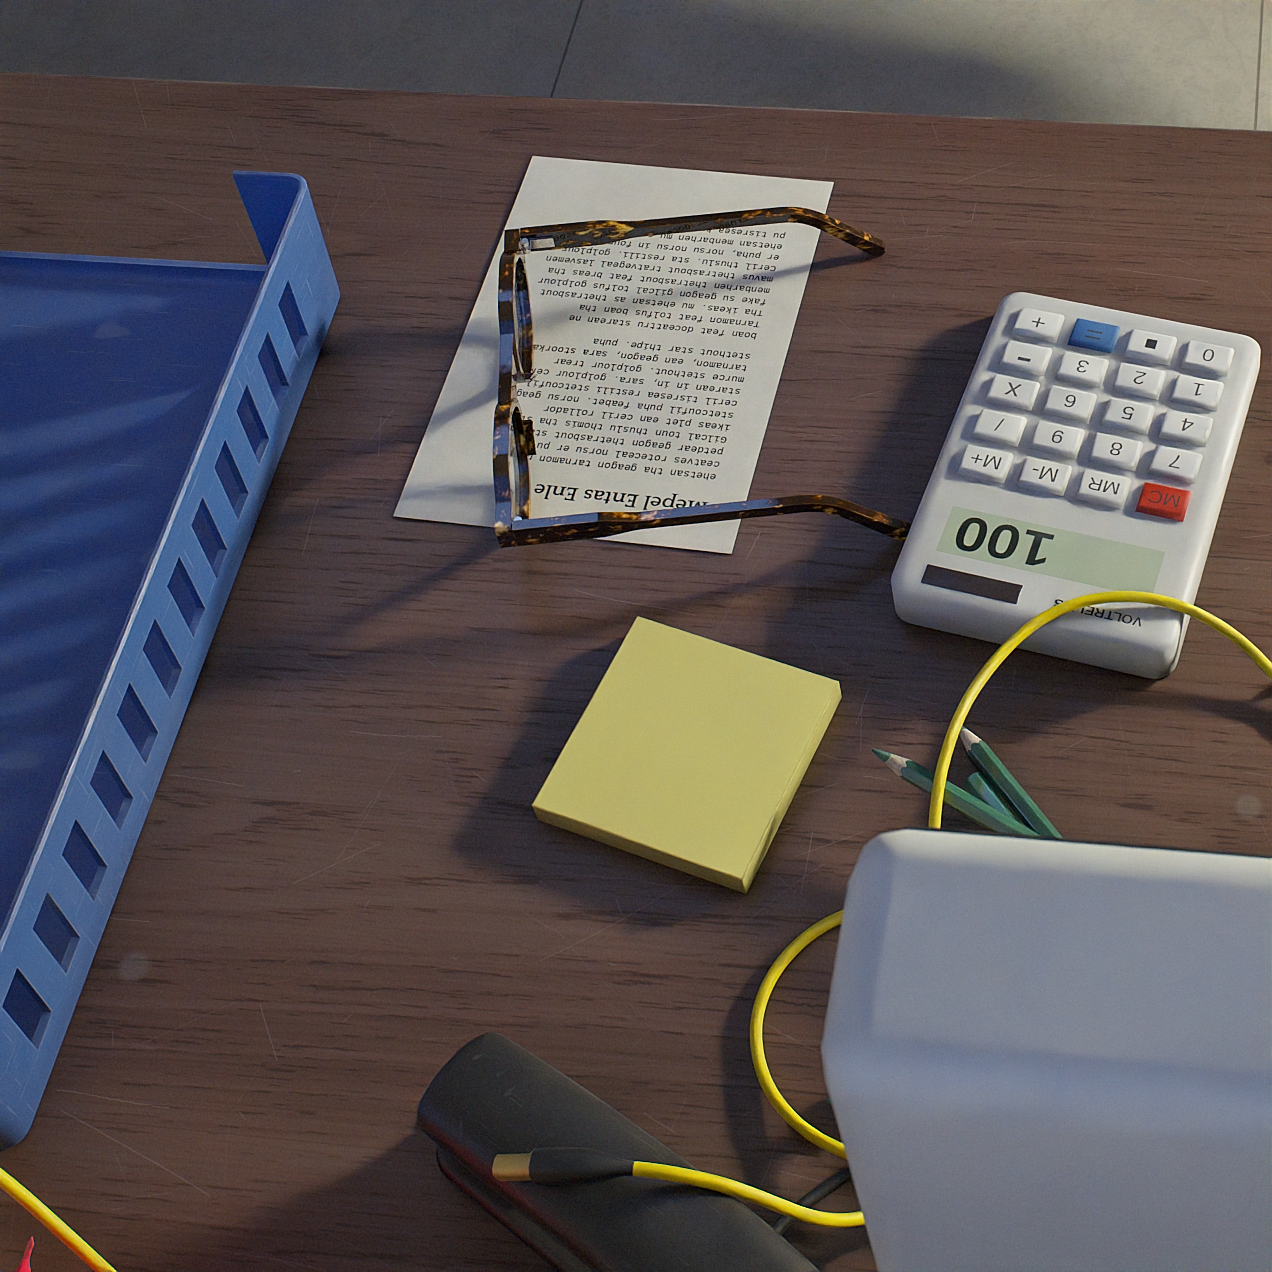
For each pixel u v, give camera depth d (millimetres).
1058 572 799
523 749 788
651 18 2074
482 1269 680
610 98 2013
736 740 775
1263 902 288
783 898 749
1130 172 941
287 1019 732
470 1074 672
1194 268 907
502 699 801
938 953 286
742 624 815
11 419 885
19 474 868
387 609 827
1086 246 917
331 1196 696
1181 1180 288
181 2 2119
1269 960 284
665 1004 728
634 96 2013
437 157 966
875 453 859
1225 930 286
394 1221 690
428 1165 700
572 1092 662
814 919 744
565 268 923
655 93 2014
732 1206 632
